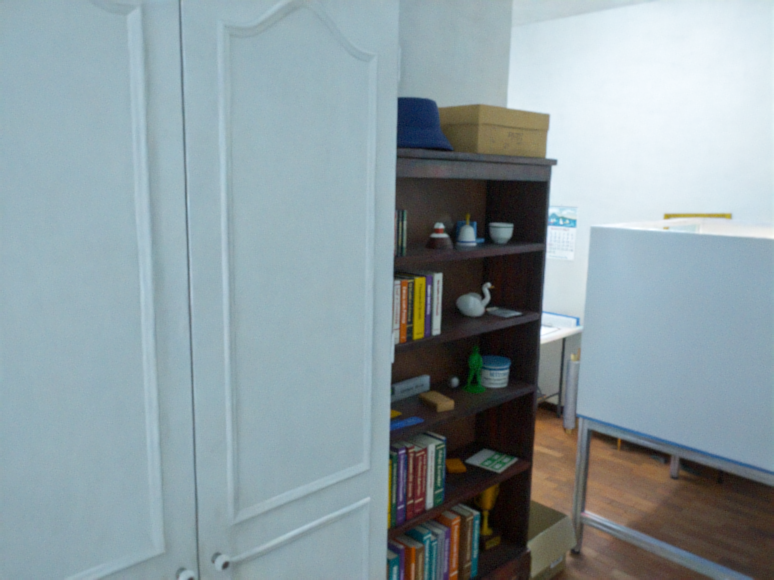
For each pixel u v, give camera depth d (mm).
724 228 3697
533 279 2248
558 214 4929
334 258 1333
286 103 1198
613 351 2904
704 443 2662
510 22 2353
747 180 3986
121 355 1046
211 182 1115
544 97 4912
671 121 4270
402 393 2112
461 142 1925
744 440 2550
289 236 1246
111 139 987
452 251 1901
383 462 1529
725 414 2590
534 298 2253
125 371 1055
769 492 3871
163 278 1078
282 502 1320
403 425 1881
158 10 1010
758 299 2459
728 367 2563
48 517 1001
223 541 1239
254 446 1258
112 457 1060
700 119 4141
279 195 1216
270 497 1304
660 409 2779
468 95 2247
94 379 1021
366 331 1424
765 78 3858
